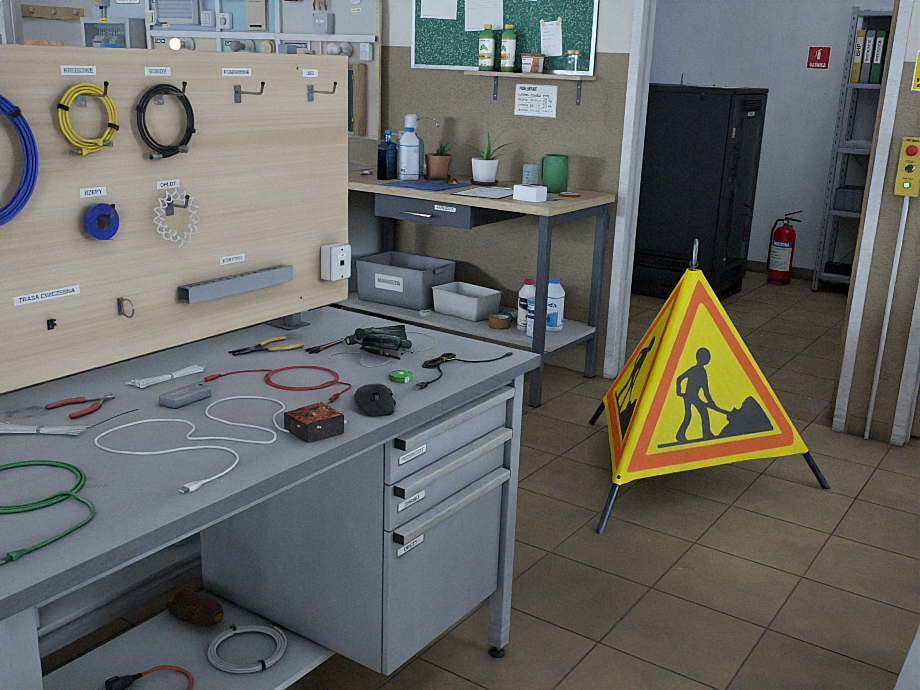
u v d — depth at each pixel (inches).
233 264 81.44
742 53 261.14
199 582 103.68
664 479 133.77
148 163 72.33
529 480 131.87
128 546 50.16
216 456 60.97
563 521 120.47
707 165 222.72
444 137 184.80
